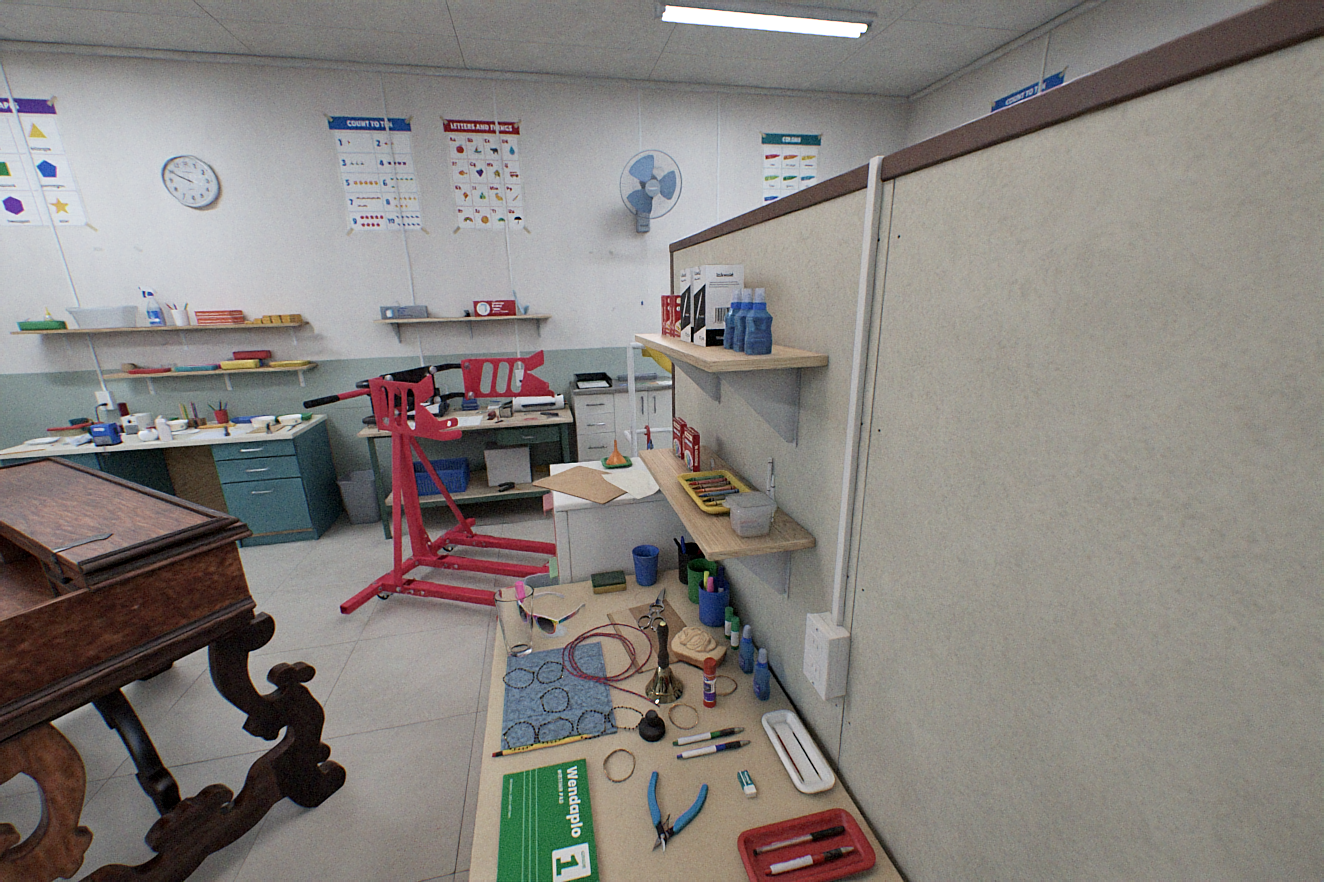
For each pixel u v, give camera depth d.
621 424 3.850
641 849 0.775
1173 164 0.367
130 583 1.188
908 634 0.691
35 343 3.318
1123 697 0.430
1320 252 0.303
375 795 1.679
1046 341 0.470
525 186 3.689
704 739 0.960
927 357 0.615
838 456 0.821
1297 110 0.307
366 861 1.481
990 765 0.574
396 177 3.503
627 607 1.379
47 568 1.350
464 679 2.183
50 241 3.199
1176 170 0.366
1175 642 0.391
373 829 1.571
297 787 1.586
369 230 3.551
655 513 1.526
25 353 3.320
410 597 2.798
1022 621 0.519
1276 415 0.327
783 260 0.946
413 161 3.500
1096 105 0.410
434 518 3.808
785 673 1.088
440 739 1.887
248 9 2.662
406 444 2.789
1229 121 0.337
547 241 3.817
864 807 0.832
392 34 2.945
